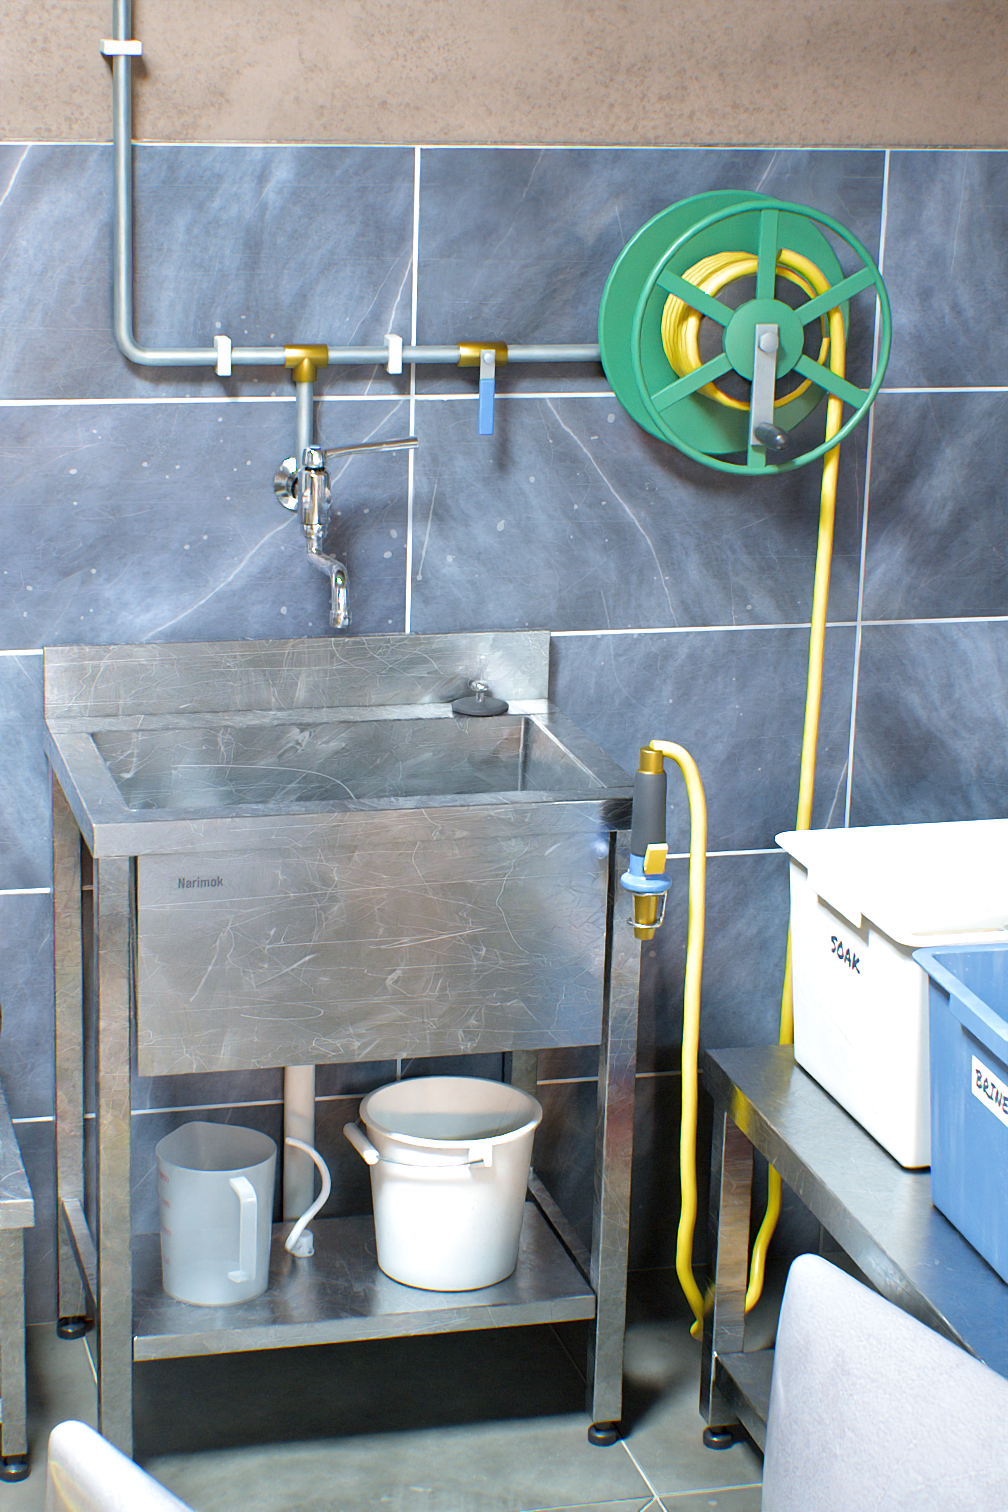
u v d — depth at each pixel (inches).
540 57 146.69
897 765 161.20
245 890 134.23
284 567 149.76
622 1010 140.50
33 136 141.59
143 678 148.36
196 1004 135.06
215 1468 143.37
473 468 150.89
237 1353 154.67
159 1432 146.55
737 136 150.24
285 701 150.52
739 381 145.03
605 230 149.39
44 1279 156.52
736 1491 142.66
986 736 162.08
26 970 151.87
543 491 152.14
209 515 148.10
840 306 150.82
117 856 132.08
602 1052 141.69
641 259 147.57
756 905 161.26
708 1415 145.80
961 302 155.17
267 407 147.42
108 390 145.23
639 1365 154.64
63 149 141.72
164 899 133.38
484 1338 157.05
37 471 145.39
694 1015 139.10
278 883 134.54
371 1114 146.28
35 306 143.30
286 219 145.24
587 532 153.31
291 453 148.33
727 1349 144.99
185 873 133.31
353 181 145.58
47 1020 152.85
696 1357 155.67
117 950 133.45
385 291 147.40
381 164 145.71
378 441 145.59
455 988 138.06
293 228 145.44
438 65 145.54
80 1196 153.60
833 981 135.40
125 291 142.93
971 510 158.38
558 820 136.91
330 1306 142.32
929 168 152.82
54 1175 153.86
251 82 143.49
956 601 159.55
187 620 149.22
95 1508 84.85
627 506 153.48
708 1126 164.03
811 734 150.47
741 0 148.47
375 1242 149.20
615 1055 141.02
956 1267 120.57
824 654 158.41
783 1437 97.68
